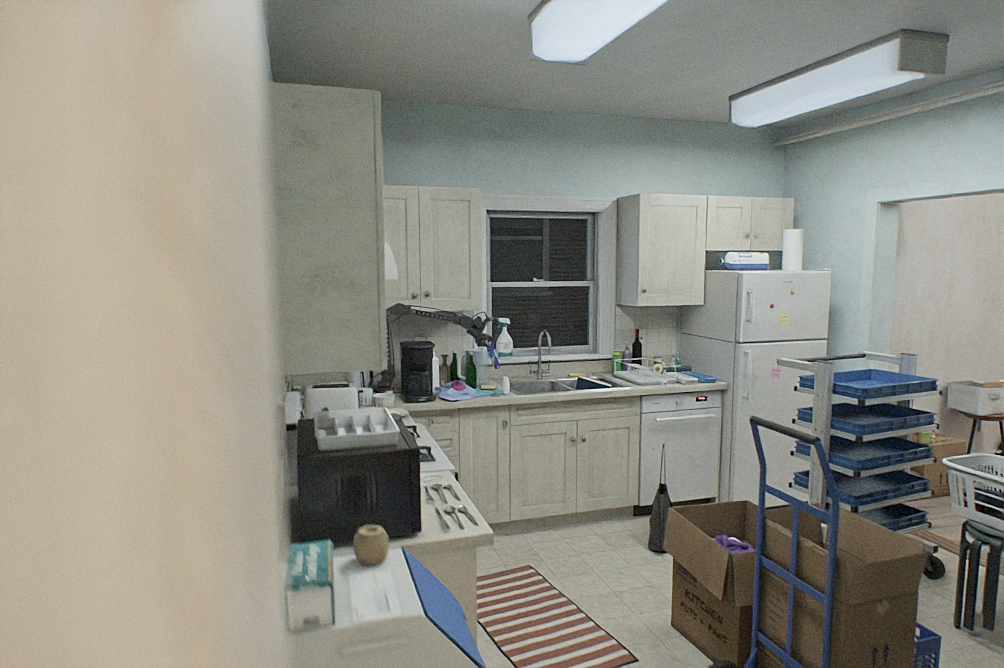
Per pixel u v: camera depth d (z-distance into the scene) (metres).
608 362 4.758
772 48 3.147
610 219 4.638
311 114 1.692
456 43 3.060
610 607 3.246
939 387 5.107
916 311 4.947
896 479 3.685
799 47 3.133
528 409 4.014
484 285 4.420
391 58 3.281
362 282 1.780
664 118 4.671
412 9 2.648
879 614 2.123
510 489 4.032
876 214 4.236
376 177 1.760
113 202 0.054
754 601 2.444
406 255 3.932
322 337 1.765
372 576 1.572
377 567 1.622
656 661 2.806
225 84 0.098
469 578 1.954
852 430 3.269
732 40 3.031
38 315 0.050
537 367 4.597
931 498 4.724
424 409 3.754
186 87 0.066
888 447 3.702
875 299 4.307
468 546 1.937
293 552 1.487
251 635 0.104
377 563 1.629
